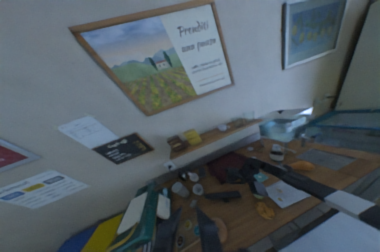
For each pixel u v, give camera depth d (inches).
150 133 22.95
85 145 19.99
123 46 15.31
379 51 25.98
